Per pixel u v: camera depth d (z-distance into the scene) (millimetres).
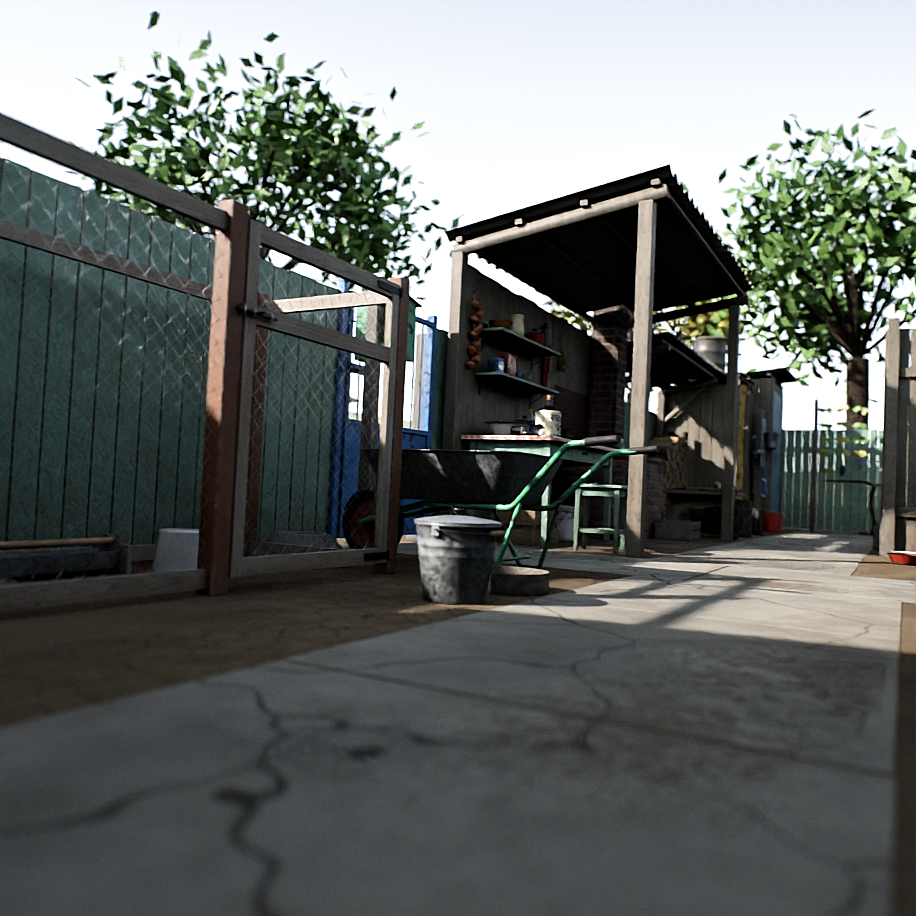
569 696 1410
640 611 2513
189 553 2621
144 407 3456
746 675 1649
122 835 787
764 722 1300
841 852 824
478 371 5822
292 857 757
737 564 4623
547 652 1793
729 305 7500
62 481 3127
